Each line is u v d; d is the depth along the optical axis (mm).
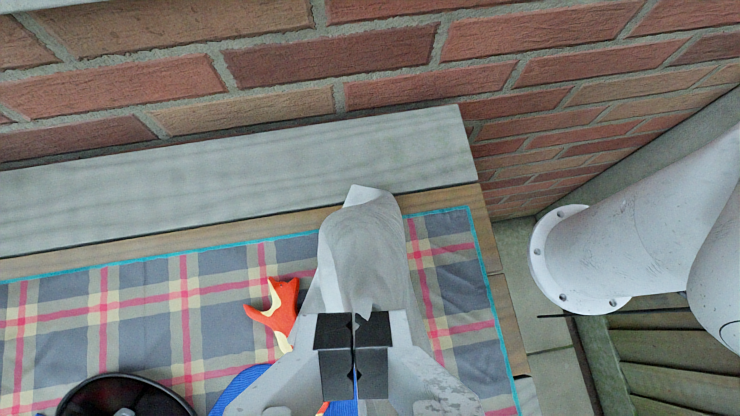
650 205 267
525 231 1319
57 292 411
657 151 784
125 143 471
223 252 426
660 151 776
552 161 820
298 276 420
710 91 619
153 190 446
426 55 410
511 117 586
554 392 1176
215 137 494
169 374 390
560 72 488
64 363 391
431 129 474
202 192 446
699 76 563
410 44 389
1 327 400
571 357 1206
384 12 343
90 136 444
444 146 468
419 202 447
